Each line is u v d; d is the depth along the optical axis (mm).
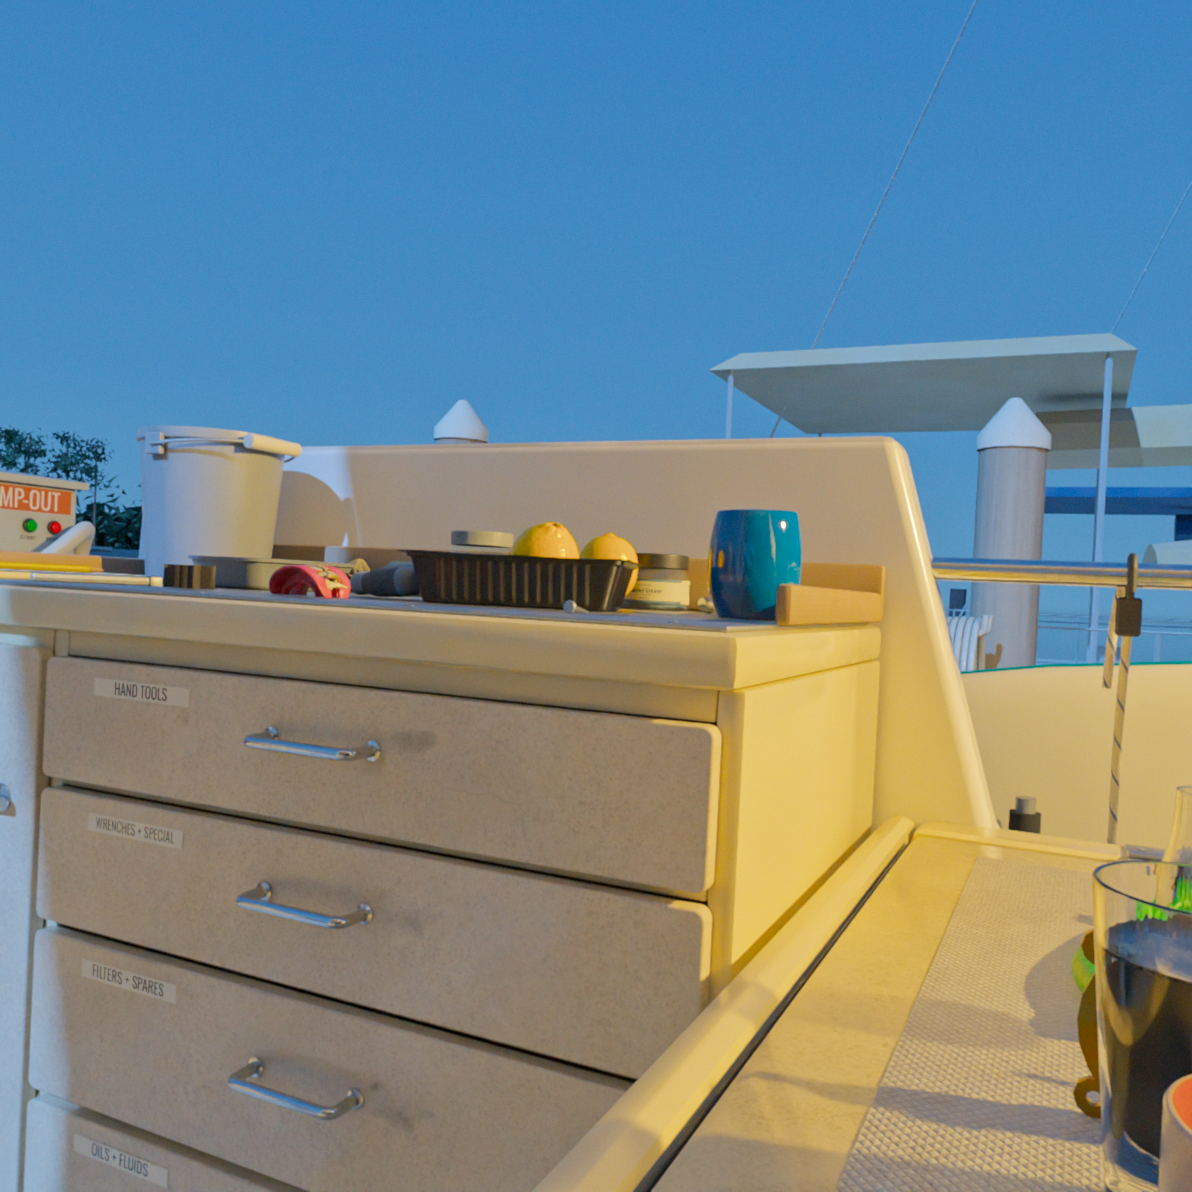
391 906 740
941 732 1064
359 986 752
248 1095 796
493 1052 708
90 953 872
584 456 1243
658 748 654
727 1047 508
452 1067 717
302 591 899
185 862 827
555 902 684
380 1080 743
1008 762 1473
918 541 1082
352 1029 754
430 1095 724
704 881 640
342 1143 757
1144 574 1007
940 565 1089
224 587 1128
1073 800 1435
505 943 700
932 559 1096
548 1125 684
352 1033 754
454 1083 716
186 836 827
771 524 866
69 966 883
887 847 938
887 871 875
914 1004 565
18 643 942
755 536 864
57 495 2744
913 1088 464
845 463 1109
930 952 651
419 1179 728
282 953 783
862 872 843
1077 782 1434
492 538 1103
